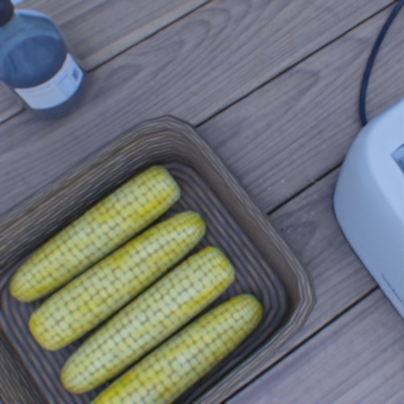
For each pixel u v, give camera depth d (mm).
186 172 670
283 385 609
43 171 674
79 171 592
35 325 573
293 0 750
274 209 672
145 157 649
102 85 708
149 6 743
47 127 690
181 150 650
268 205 667
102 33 730
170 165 672
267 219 581
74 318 577
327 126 699
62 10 738
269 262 640
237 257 642
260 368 614
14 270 632
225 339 581
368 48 732
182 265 601
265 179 677
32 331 575
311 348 621
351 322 630
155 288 592
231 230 651
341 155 688
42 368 602
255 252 644
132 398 553
